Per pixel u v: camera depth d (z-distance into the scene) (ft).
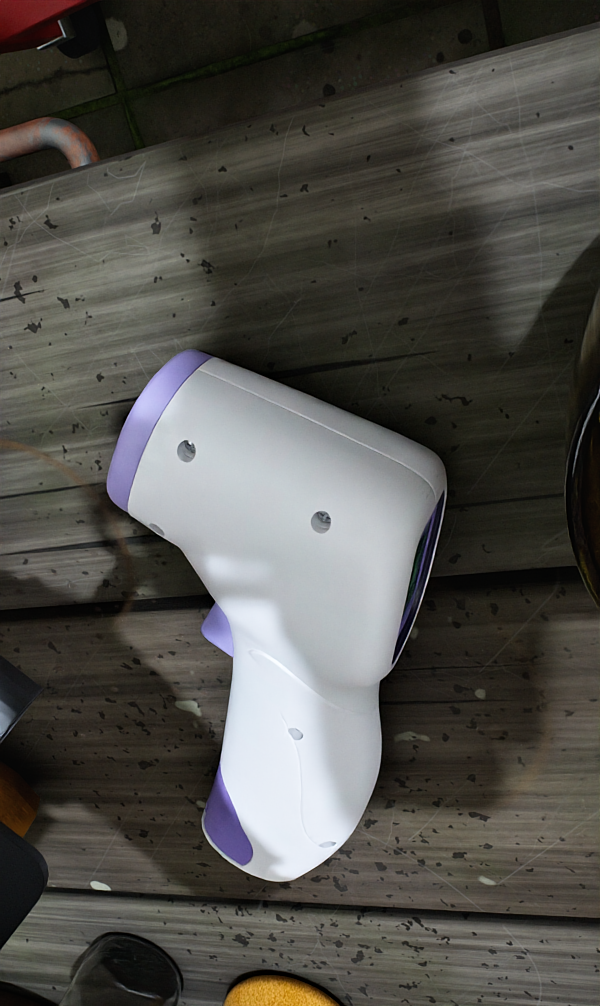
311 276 0.748
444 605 0.850
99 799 1.112
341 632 0.714
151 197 0.757
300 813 0.891
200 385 0.715
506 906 0.998
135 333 0.817
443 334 0.738
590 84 0.631
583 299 0.695
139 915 1.195
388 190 0.701
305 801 0.876
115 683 1.017
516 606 0.829
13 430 0.903
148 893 1.193
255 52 3.291
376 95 0.675
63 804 1.136
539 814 0.928
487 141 0.666
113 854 1.152
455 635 0.861
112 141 3.594
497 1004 1.075
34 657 1.035
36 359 0.859
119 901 1.199
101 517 0.920
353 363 0.771
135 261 0.787
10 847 0.666
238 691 0.854
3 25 2.813
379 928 1.074
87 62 3.485
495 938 1.027
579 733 0.870
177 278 0.782
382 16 3.134
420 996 1.107
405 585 0.692
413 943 1.069
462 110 0.661
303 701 0.804
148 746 1.046
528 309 0.710
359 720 0.825
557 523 0.783
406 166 0.689
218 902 1.150
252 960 1.169
